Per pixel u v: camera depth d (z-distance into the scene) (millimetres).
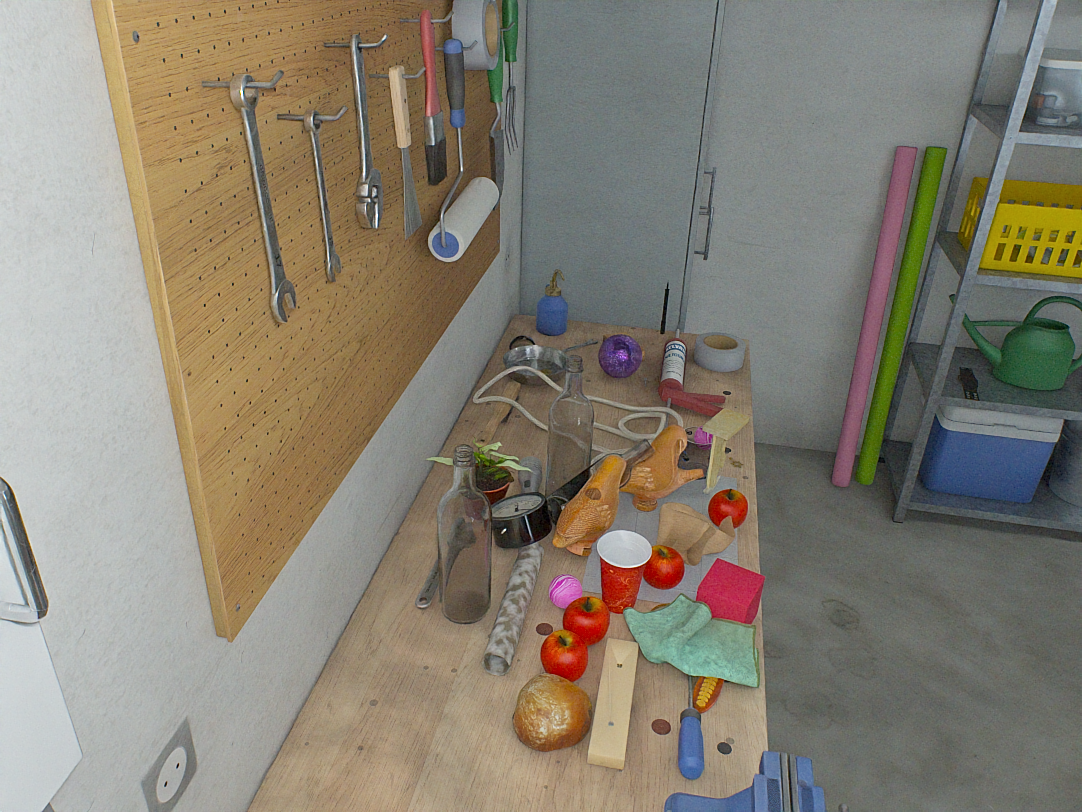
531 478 1559
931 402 2809
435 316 1479
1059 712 2335
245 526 886
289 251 908
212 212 754
